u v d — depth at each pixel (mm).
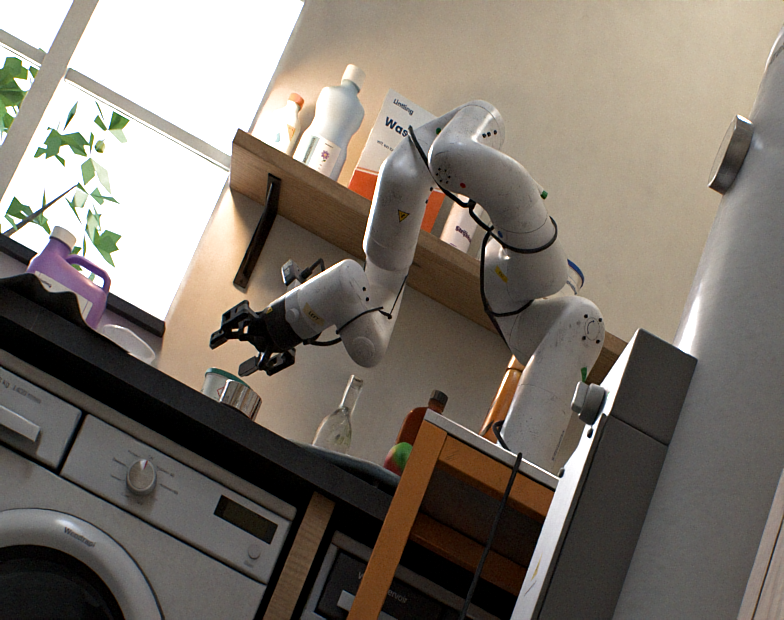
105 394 2864
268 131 3530
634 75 3780
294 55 3645
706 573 1482
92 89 3835
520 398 2588
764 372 1547
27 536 2668
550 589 1545
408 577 2803
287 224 3544
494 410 2950
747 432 1527
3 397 2758
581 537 1563
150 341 3428
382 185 2636
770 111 1741
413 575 2805
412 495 2337
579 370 2608
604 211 3682
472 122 2587
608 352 3392
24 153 3755
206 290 3476
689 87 3797
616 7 3816
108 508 2746
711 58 3826
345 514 2831
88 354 2754
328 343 2836
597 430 1593
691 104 3787
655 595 1511
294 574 2752
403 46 3697
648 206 3704
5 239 3398
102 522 2739
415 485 2342
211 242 3504
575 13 3793
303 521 2777
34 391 2770
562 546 1562
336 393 3469
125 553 2707
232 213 3529
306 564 2760
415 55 3696
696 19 3845
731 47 3842
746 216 1677
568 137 3712
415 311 3545
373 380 3491
